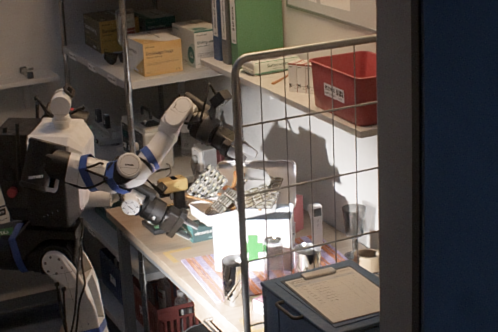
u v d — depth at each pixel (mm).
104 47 5104
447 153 2080
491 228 2171
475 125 2093
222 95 3512
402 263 2287
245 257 3198
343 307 3000
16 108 5447
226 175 4052
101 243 5817
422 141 2056
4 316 5670
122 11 4471
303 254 3720
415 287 2147
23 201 3658
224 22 4352
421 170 2073
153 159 3505
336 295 3075
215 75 4719
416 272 2136
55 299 5564
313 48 3134
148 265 4892
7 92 5408
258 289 3730
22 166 3623
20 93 5438
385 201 2310
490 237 2175
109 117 5306
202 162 4564
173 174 4802
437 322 2167
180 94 5506
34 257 3756
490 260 2189
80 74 5550
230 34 4357
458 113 2069
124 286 4596
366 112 3475
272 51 3084
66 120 3649
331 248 4035
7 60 5370
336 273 3217
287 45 4375
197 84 5284
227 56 4379
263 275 3837
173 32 4889
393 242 2307
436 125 2053
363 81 3440
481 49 2058
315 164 4322
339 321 2923
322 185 4298
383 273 2364
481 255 2176
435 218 2103
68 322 3823
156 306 5361
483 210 2151
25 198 3654
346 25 3935
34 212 3660
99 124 5385
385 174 2293
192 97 3611
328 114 3644
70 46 5305
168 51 4647
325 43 3151
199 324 4600
